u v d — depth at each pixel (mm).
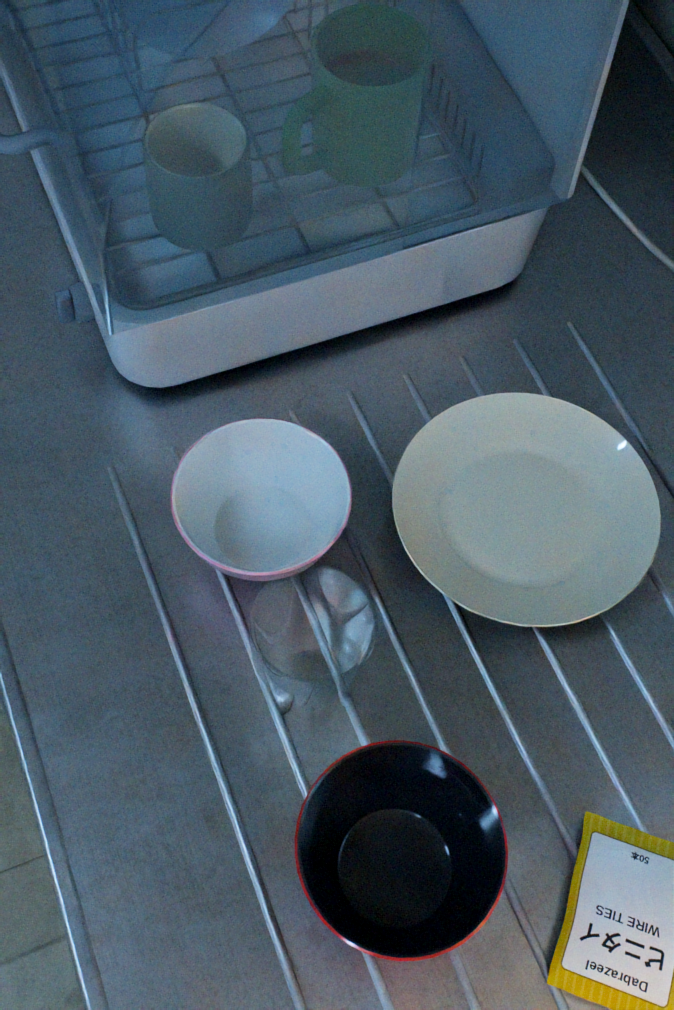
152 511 846
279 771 759
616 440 861
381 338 926
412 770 720
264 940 711
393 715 779
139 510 846
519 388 907
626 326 939
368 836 727
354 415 891
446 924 689
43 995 1490
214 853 734
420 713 780
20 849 1571
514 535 837
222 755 763
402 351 921
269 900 721
